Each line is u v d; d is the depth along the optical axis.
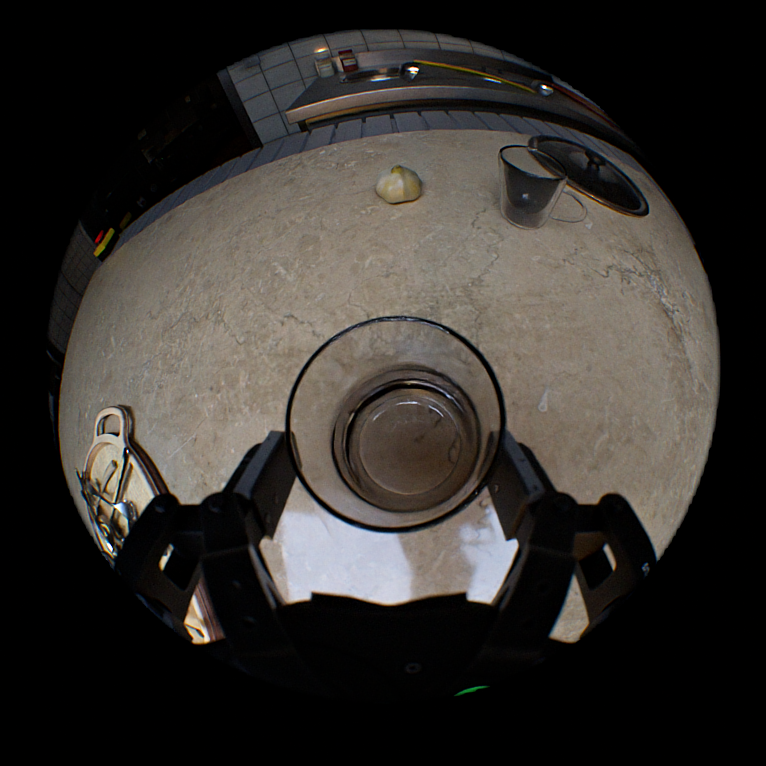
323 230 0.272
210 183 0.410
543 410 0.176
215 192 0.377
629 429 0.156
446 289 0.222
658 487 0.129
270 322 0.238
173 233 0.357
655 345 0.171
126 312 0.308
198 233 0.330
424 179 0.283
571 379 0.179
